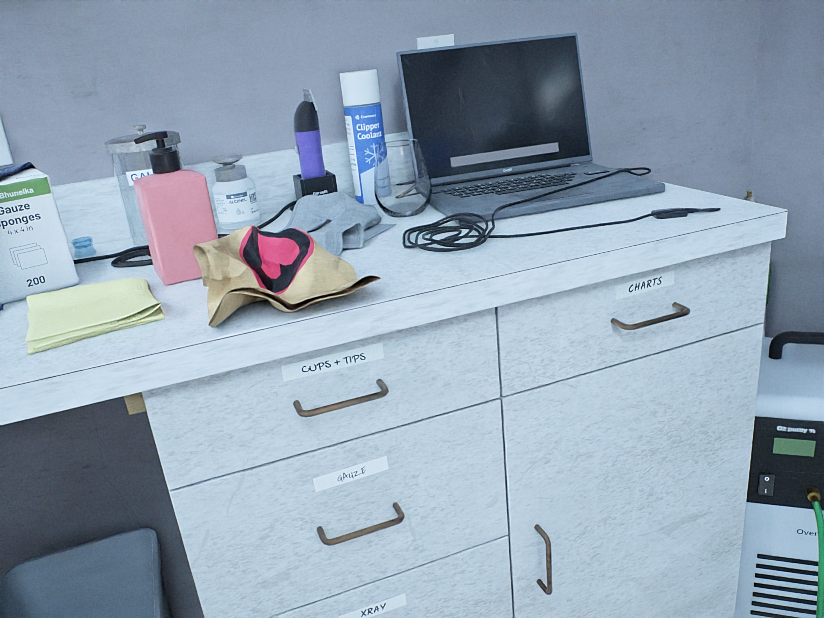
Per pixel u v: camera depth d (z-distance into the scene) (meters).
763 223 0.879
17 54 1.003
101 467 1.242
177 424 0.710
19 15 0.988
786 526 1.163
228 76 1.113
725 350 0.955
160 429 0.705
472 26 1.228
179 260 0.848
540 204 0.987
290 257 0.771
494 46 1.165
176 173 0.839
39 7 0.994
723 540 1.087
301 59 1.145
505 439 0.867
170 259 0.843
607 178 1.095
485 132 1.178
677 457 0.988
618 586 1.032
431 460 0.837
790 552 1.178
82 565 1.154
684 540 1.052
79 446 1.216
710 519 1.059
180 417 0.708
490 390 0.835
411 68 1.138
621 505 0.978
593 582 1.009
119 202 1.098
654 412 0.944
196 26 1.074
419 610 0.906
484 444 0.857
